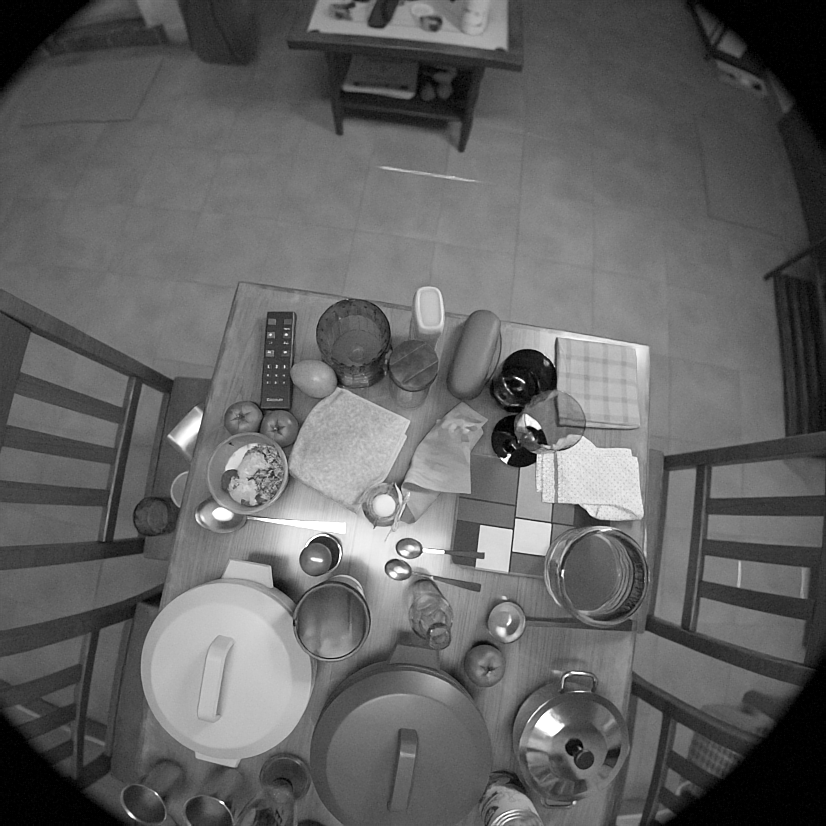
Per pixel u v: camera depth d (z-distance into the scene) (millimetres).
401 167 1707
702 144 1784
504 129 1770
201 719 473
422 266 1606
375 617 640
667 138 1794
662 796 709
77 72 1825
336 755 505
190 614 527
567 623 621
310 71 1826
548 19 1959
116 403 1463
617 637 638
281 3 1945
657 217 1691
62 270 1578
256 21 1909
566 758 526
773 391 1529
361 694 530
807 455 662
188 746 499
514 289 1594
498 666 585
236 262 1595
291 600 595
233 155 1708
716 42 1815
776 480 1451
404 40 1232
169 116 1757
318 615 507
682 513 1419
